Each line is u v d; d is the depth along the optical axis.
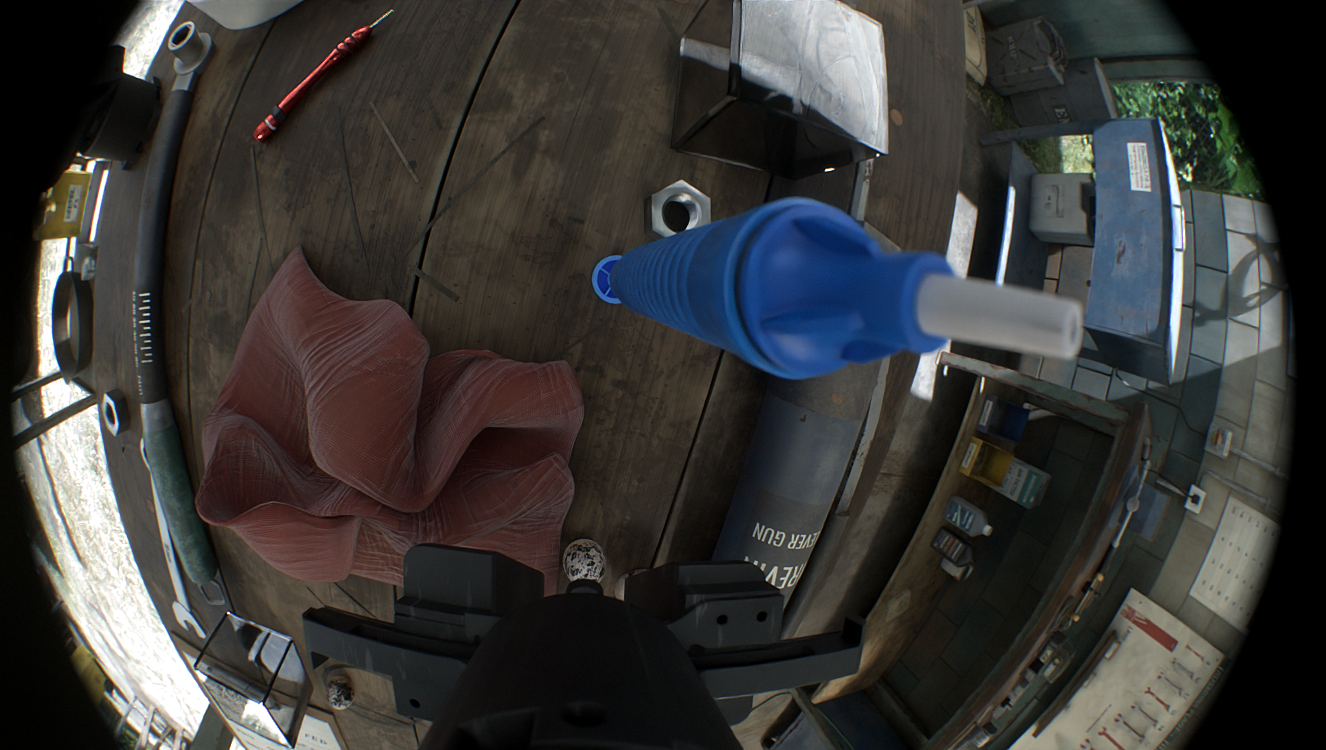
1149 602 0.561
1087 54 0.729
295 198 0.148
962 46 0.214
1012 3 0.825
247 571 0.184
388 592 0.218
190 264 0.130
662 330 0.219
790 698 1.851
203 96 0.097
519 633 0.067
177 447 0.141
